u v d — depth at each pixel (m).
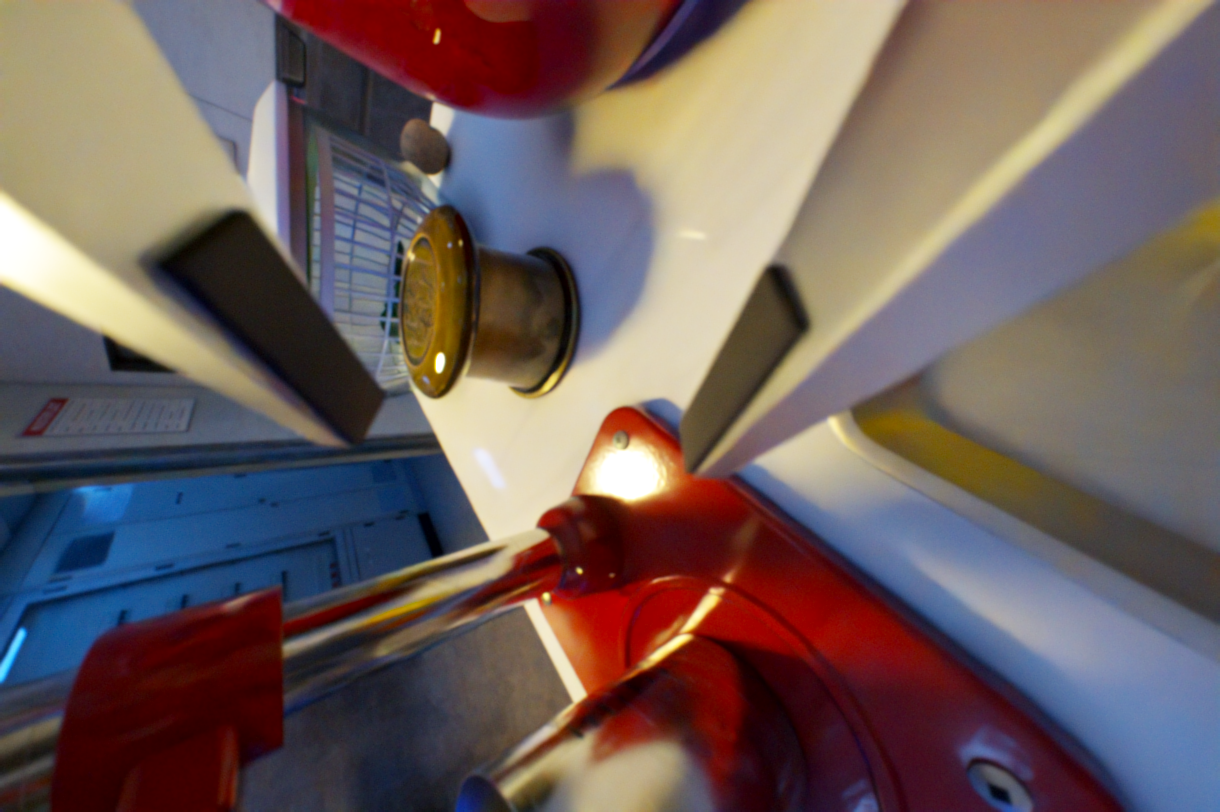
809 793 0.115
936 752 0.092
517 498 0.286
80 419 1.470
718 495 0.137
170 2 1.262
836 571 0.109
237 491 2.623
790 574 0.118
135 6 1.228
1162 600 0.065
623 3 0.120
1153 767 0.077
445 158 0.386
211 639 0.087
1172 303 0.075
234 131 1.500
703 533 0.142
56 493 2.182
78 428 1.432
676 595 0.153
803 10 0.127
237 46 1.393
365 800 0.870
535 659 1.304
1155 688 0.077
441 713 1.069
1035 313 0.088
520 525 0.283
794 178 0.130
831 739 0.110
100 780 0.069
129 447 1.442
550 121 0.245
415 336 0.211
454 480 2.643
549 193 0.247
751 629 0.128
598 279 0.210
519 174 0.277
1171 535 0.074
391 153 1.407
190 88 1.381
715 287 0.154
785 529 0.121
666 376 0.174
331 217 0.231
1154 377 0.076
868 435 0.099
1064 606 0.086
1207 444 0.072
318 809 0.833
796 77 0.129
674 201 0.169
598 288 0.210
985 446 0.094
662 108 0.174
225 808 0.072
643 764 0.087
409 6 0.109
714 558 0.139
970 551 0.098
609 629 0.184
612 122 0.200
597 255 0.211
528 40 0.122
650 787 0.083
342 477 3.092
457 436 0.382
